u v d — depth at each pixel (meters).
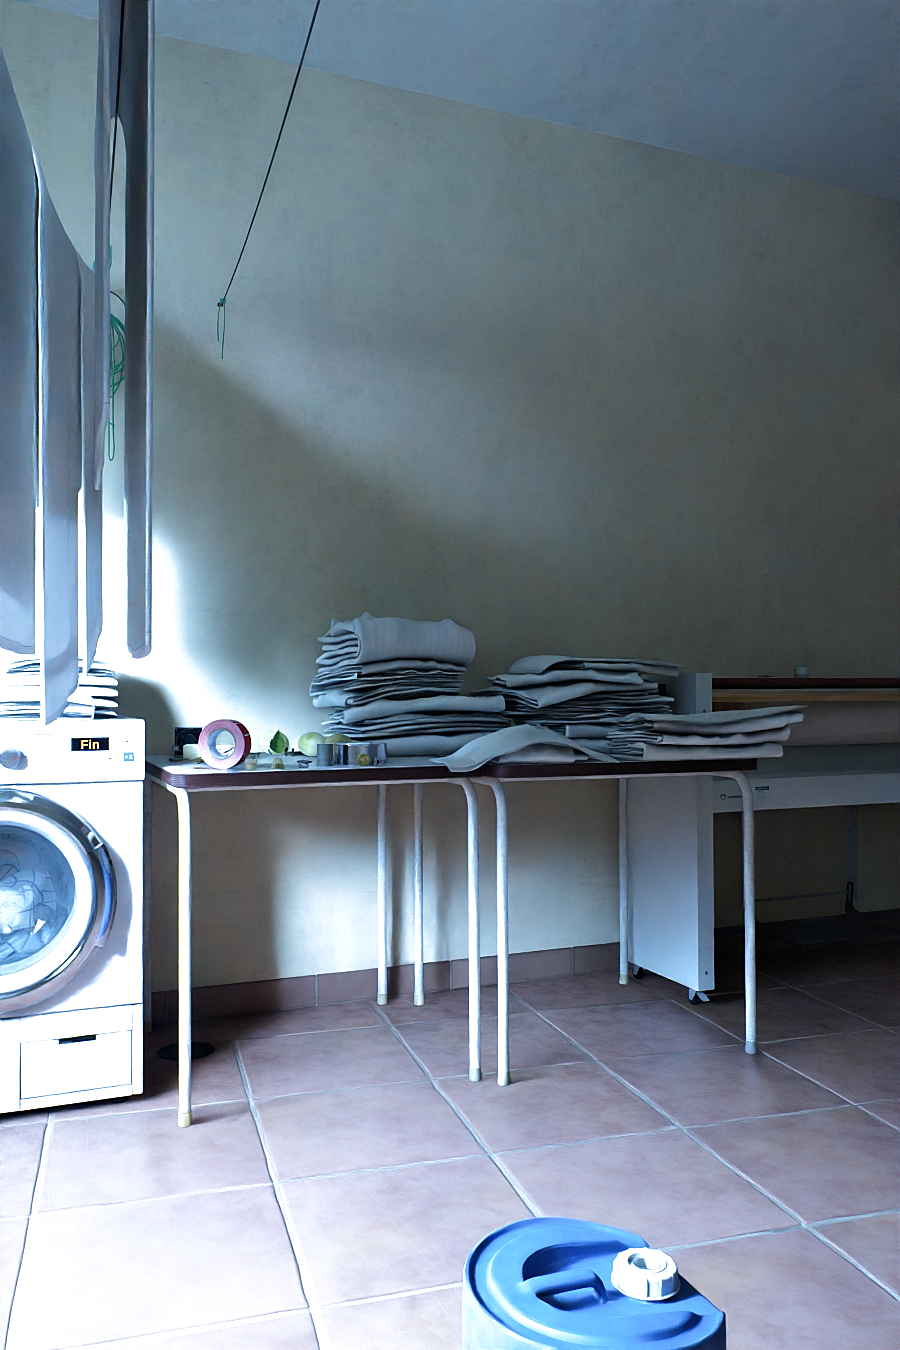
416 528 3.243
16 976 2.232
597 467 3.490
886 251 3.982
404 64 3.129
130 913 2.357
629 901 3.364
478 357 3.334
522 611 3.375
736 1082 2.476
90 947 2.273
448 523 3.284
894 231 3.999
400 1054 2.676
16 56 2.834
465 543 3.305
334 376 3.154
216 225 3.029
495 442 3.351
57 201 2.867
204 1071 2.561
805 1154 2.091
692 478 3.631
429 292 3.275
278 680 3.072
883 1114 2.287
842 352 3.893
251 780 2.288
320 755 2.427
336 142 3.170
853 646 3.886
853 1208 1.872
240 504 3.040
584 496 3.469
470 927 2.498
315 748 2.774
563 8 2.875
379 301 3.212
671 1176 1.999
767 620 3.740
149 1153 2.106
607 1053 2.677
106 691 2.513
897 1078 2.498
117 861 2.348
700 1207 1.878
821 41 3.026
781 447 3.778
